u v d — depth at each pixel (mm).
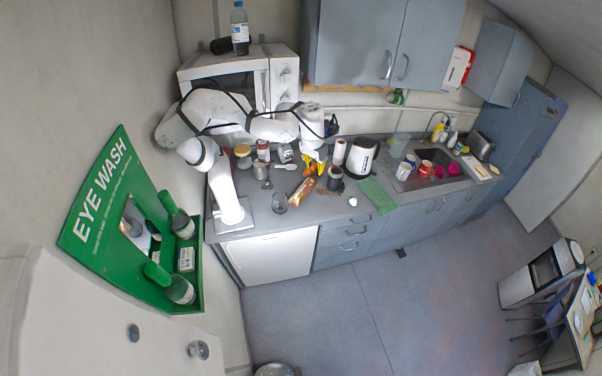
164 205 495
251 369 1151
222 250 1182
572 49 455
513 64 866
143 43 434
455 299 1566
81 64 205
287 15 797
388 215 1275
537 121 1007
